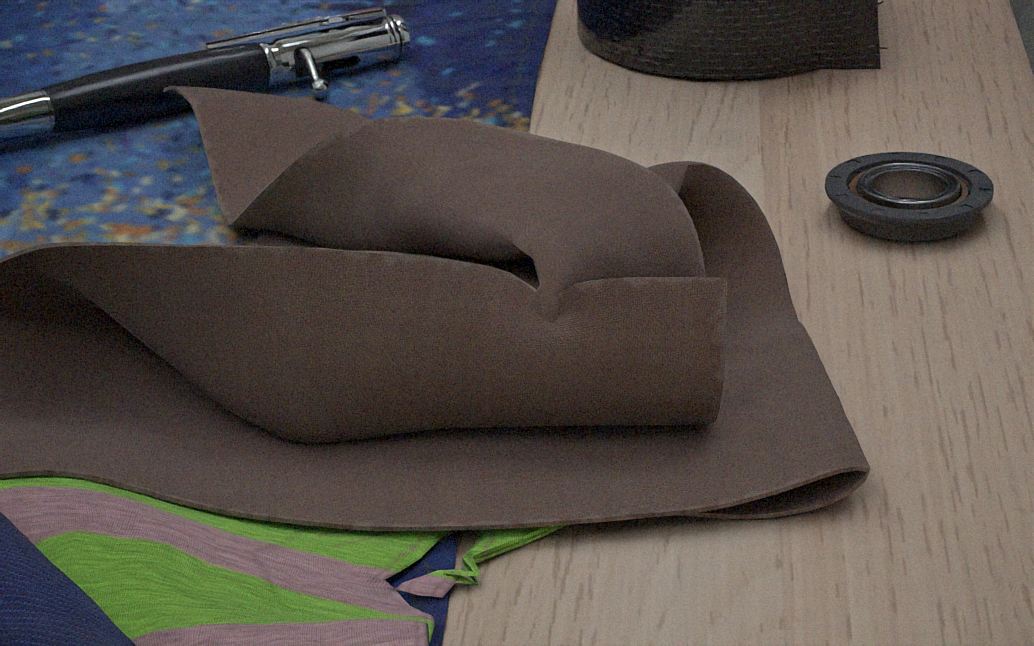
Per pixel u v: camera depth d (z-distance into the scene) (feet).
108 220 1.863
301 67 2.087
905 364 1.636
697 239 1.615
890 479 1.503
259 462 1.494
